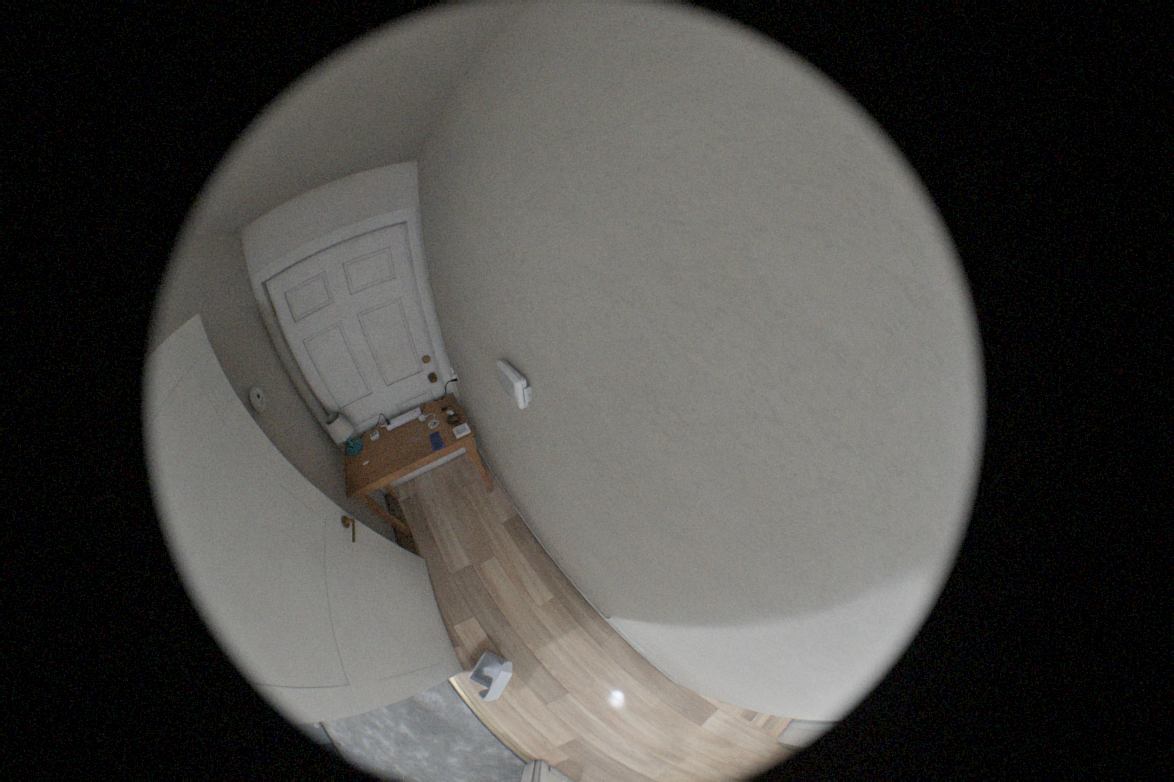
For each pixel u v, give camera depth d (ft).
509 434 2.815
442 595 3.985
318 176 1.022
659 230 0.511
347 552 2.045
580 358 1.068
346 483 3.378
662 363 0.718
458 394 5.876
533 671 2.847
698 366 0.614
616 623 3.180
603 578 2.345
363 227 2.377
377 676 0.900
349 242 2.402
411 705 1.440
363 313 3.351
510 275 1.269
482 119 0.714
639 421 0.916
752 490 0.573
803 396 0.378
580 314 0.941
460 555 4.846
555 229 0.818
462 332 2.860
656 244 0.542
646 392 0.826
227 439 0.623
